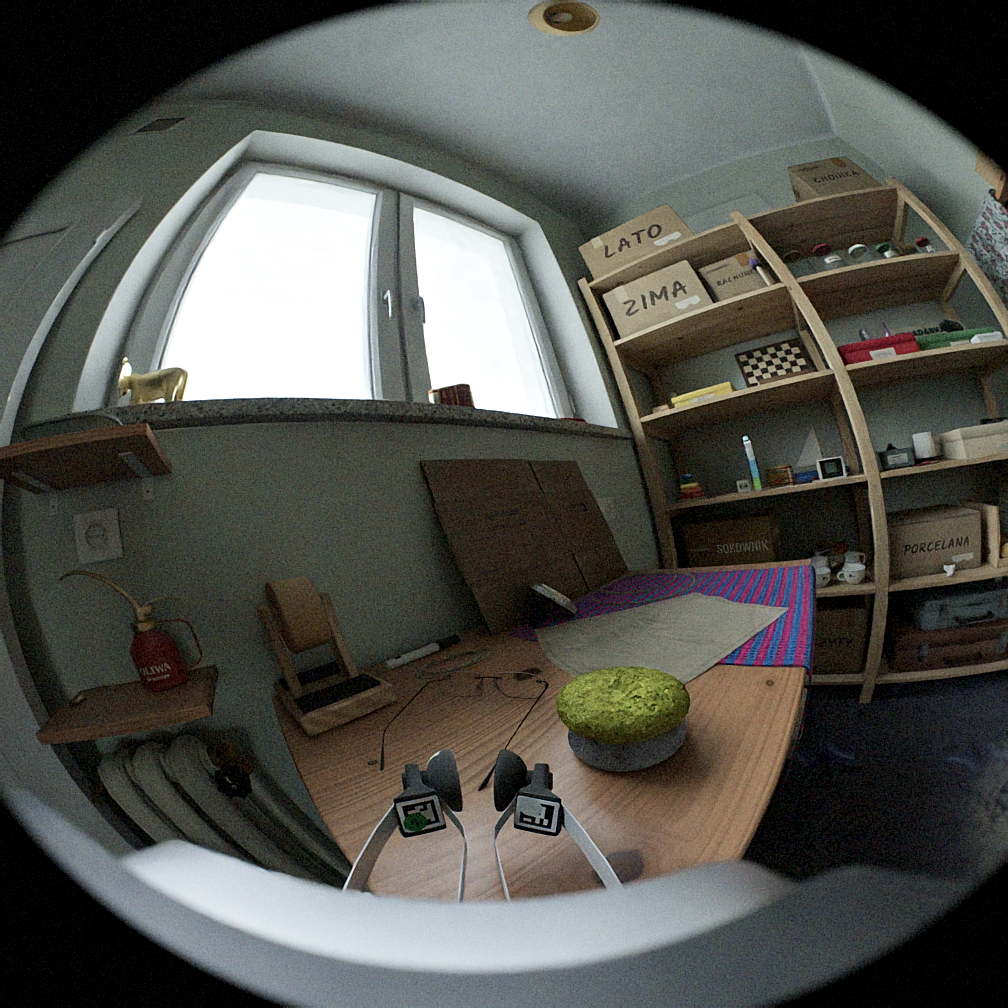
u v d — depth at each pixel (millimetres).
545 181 1069
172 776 152
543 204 1272
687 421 1247
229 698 311
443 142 677
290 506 441
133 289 228
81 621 174
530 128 640
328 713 271
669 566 1195
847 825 273
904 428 796
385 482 561
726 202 909
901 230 359
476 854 113
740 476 1339
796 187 511
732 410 1119
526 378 1419
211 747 224
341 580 481
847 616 796
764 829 395
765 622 365
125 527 252
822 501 1105
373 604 511
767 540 1005
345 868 240
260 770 295
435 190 832
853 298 669
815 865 206
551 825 89
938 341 434
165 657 225
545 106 482
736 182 802
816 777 493
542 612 633
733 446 1335
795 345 985
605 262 1121
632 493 1167
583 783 176
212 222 332
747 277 803
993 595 406
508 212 1064
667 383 1477
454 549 573
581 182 1084
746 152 624
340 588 478
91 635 181
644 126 586
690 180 948
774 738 166
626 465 1171
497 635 554
